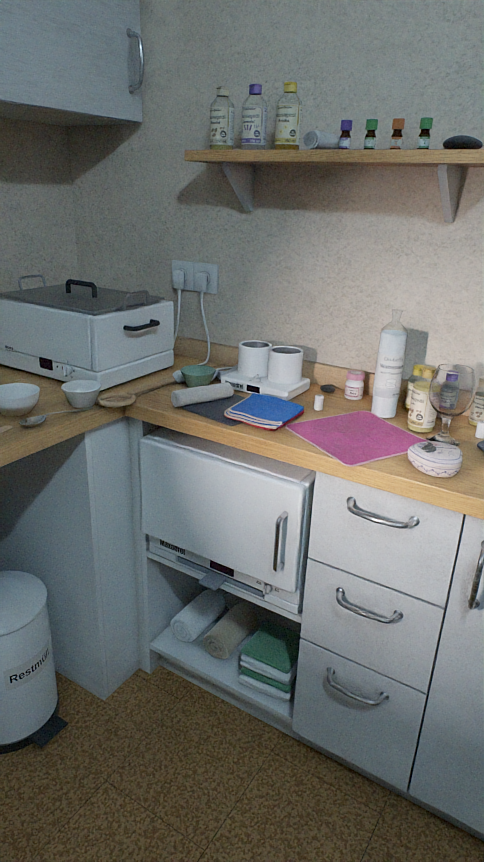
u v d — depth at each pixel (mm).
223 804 1410
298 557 1297
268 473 1295
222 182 1586
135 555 1642
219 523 1383
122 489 1529
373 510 1164
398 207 1363
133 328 1464
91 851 1301
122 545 1585
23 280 1805
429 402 1257
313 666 1380
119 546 1574
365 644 1277
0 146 1640
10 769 1476
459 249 1321
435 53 1230
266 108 1377
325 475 1199
